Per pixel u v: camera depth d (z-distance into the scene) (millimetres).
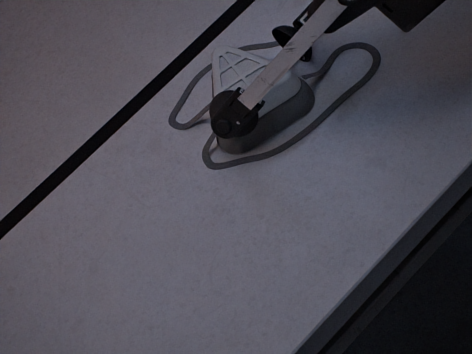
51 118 827
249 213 691
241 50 740
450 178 652
